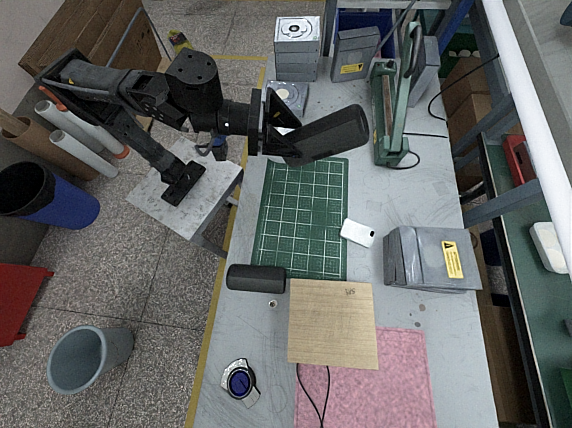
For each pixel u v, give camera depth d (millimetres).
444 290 583
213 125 383
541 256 646
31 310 1405
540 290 623
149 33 1828
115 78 384
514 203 588
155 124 1895
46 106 1407
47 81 388
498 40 376
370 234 699
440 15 1187
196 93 312
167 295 1397
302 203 760
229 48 2192
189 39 2272
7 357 1317
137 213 1608
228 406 573
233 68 2090
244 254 710
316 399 566
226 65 2109
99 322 1360
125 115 540
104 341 1077
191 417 1172
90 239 1555
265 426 555
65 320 1374
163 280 1430
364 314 569
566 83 235
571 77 237
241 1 2459
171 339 1308
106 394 1227
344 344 549
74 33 1419
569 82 235
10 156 1360
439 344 598
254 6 2414
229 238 1506
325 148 409
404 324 619
